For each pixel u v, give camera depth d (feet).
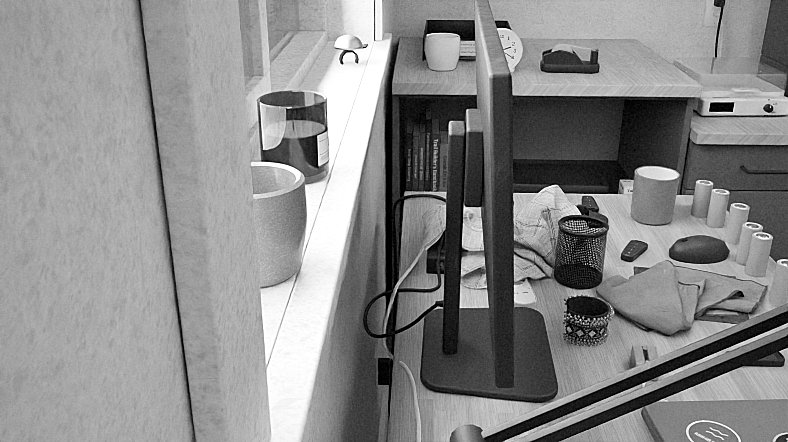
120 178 0.795
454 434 1.479
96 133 0.735
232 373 1.070
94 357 0.738
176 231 0.935
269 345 1.648
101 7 0.742
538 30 8.121
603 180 6.980
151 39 0.844
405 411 3.167
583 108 8.409
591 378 3.383
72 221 0.687
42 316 0.635
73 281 0.691
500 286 2.437
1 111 0.568
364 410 4.556
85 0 0.707
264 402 1.298
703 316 3.870
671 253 4.470
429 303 3.994
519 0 8.007
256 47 2.982
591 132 8.512
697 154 6.493
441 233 4.272
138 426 0.858
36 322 0.625
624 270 4.343
